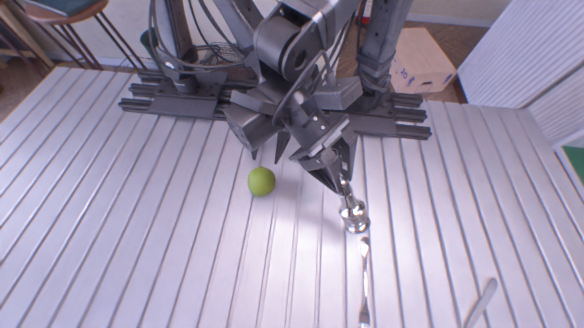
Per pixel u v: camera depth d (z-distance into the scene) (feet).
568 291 1.498
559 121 4.175
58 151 1.975
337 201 1.780
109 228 1.637
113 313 1.391
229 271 1.513
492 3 7.041
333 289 1.474
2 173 1.837
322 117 1.095
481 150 2.058
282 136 1.586
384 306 1.433
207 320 1.376
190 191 1.795
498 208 1.813
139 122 2.133
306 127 1.073
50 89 2.335
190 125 2.128
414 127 2.049
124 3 4.741
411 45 5.907
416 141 2.093
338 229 1.670
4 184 1.790
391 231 1.710
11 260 1.518
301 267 1.535
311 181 1.863
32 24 5.444
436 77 5.497
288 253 1.579
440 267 1.555
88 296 1.424
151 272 1.500
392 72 5.997
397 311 1.421
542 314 1.432
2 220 1.649
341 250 1.596
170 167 1.899
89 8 3.157
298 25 0.969
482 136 2.139
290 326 1.370
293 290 1.466
